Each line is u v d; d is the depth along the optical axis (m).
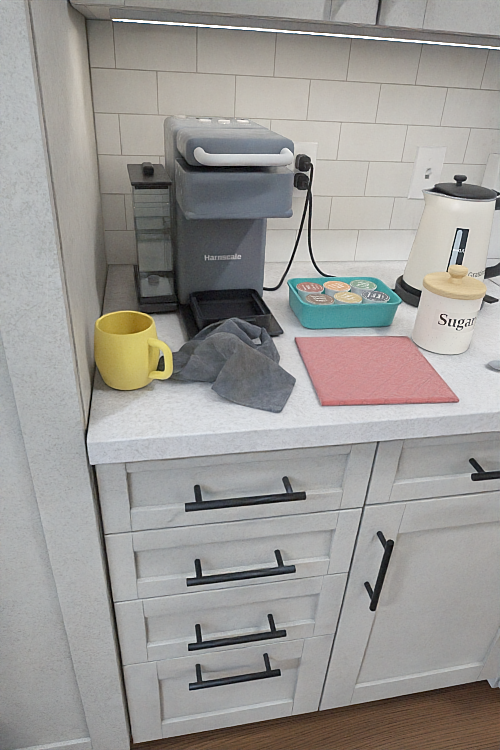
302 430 0.685
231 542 0.825
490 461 0.843
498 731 1.222
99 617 0.825
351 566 0.905
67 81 0.647
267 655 0.986
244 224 0.911
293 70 1.035
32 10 0.441
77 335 0.622
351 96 1.079
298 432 0.686
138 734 1.056
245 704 1.088
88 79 0.937
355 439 0.711
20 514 0.699
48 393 0.606
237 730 1.199
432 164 1.179
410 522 0.871
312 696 1.108
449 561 0.963
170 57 0.984
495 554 0.980
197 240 0.906
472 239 0.967
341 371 0.795
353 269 1.219
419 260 1.023
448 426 0.732
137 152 1.058
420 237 1.016
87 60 0.935
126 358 0.693
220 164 0.693
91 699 0.937
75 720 0.977
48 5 0.527
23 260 0.524
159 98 1.016
